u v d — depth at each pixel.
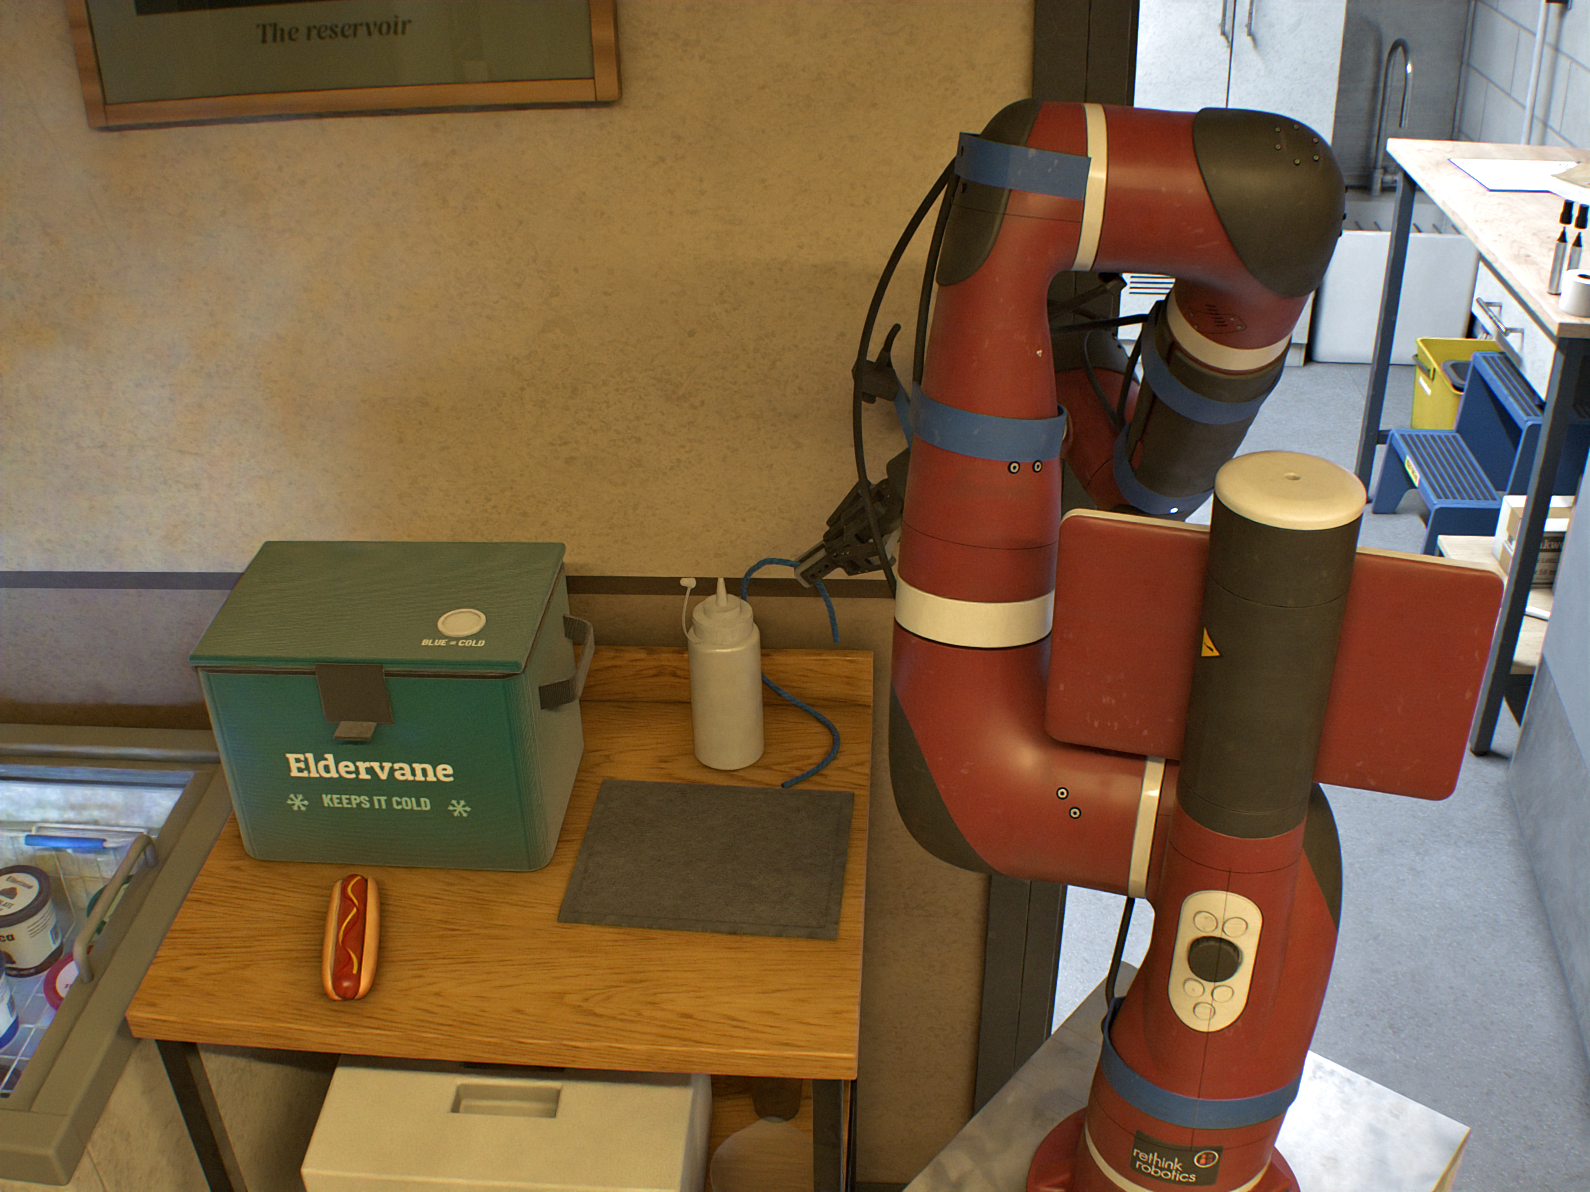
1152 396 1.169
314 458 1.622
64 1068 1.357
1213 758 0.929
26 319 1.565
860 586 1.644
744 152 1.415
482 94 1.384
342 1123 1.648
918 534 1.050
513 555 1.506
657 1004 1.331
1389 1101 1.258
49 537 1.704
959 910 1.865
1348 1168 1.204
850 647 1.685
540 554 1.505
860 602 1.654
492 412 1.577
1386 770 0.951
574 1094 1.675
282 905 1.450
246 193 1.475
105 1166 1.377
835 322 1.494
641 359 1.532
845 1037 1.291
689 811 1.540
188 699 1.805
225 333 1.555
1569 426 3.274
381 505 1.645
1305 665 0.880
